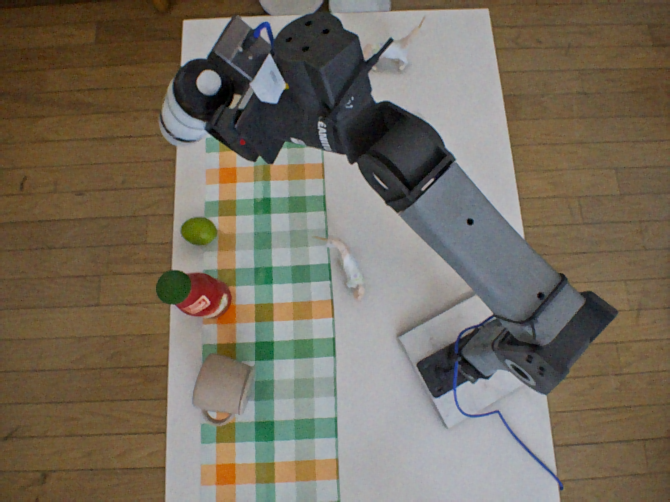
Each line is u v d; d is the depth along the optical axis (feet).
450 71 3.113
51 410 4.863
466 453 2.539
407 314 2.722
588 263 5.267
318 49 1.047
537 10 6.094
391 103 1.238
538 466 2.523
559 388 4.936
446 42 3.168
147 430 4.822
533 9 6.097
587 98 5.778
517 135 5.649
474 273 1.167
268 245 2.816
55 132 5.643
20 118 5.690
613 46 5.969
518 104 5.751
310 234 2.834
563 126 5.682
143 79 5.821
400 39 2.878
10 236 5.322
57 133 5.640
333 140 1.295
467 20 3.213
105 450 4.771
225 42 1.158
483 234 1.168
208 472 2.509
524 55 5.923
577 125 5.686
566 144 5.623
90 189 5.464
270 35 1.132
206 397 2.309
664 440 4.806
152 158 5.561
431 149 1.154
